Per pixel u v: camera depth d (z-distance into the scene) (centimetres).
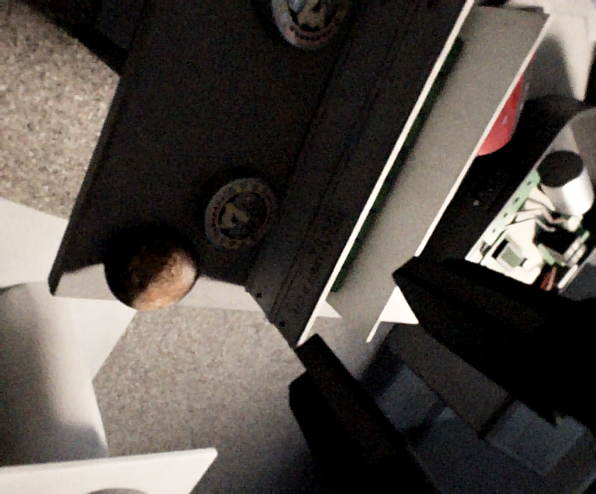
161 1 17.4
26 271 89.3
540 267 59.9
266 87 22.0
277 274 26.1
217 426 165.0
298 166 25.2
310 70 23.0
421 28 19.4
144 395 131.9
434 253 38.4
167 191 21.9
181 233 21.9
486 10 24.3
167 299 21.4
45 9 69.8
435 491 6.1
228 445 177.4
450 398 181.2
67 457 59.6
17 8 67.8
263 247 27.3
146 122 19.4
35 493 47.5
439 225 38.8
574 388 5.7
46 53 73.0
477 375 176.2
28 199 83.4
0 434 63.8
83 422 66.3
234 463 188.7
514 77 22.7
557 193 40.9
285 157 25.2
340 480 6.1
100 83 80.0
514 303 6.5
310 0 19.4
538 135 35.0
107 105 82.7
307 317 23.6
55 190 85.4
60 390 69.1
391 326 208.4
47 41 72.2
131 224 21.7
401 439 5.7
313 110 24.5
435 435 317.6
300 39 20.1
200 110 20.6
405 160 27.7
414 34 19.6
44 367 72.1
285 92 22.8
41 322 81.3
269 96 22.4
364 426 6.2
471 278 8.1
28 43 70.9
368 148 21.2
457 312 7.3
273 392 176.1
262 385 168.3
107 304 105.1
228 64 20.2
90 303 102.2
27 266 88.9
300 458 228.6
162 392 136.0
